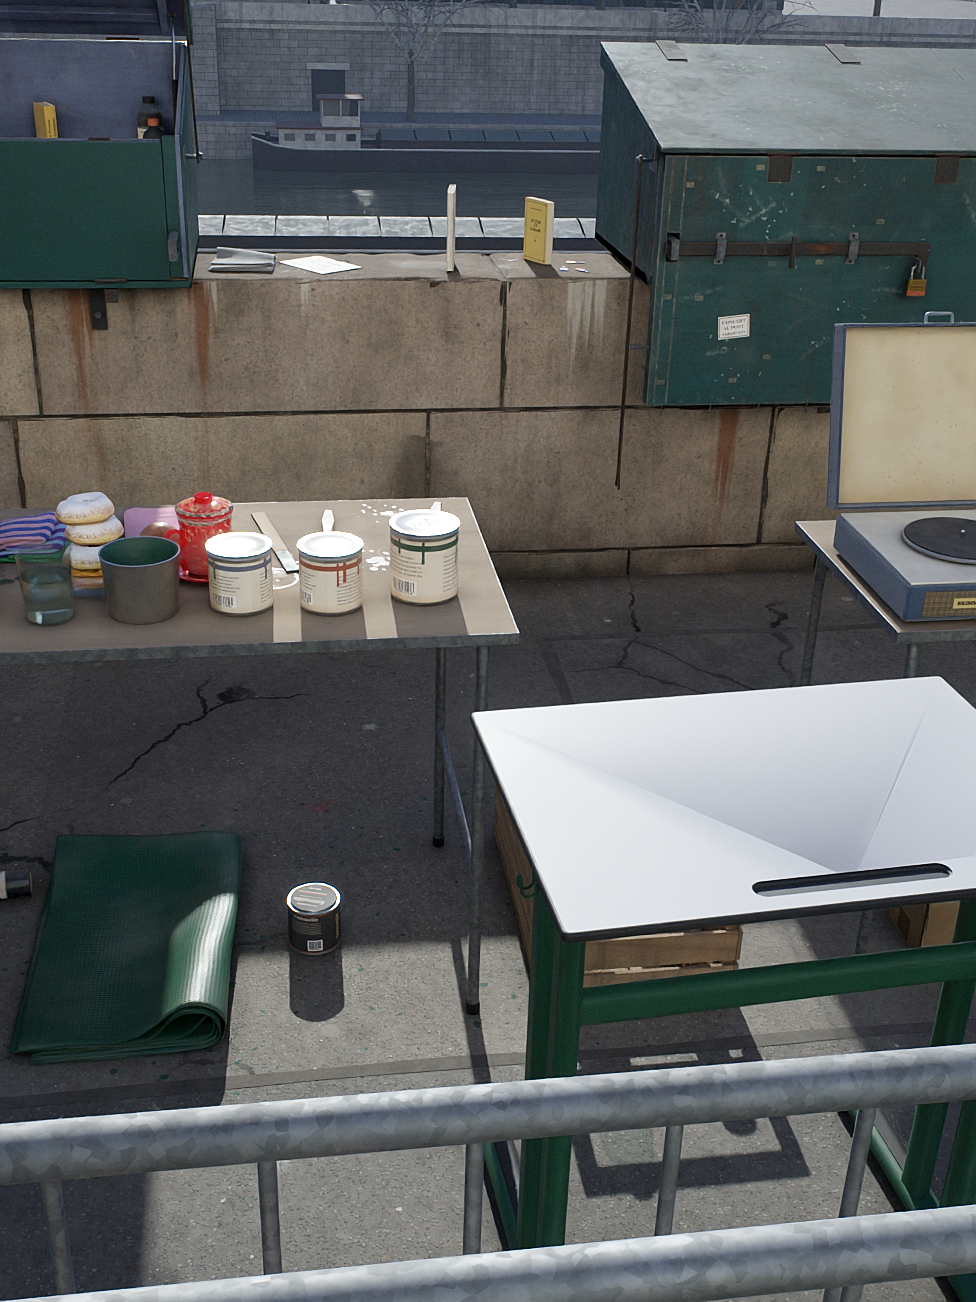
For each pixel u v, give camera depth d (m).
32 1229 2.115
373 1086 2.397
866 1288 2.061
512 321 3.979
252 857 2.980
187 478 4.042
